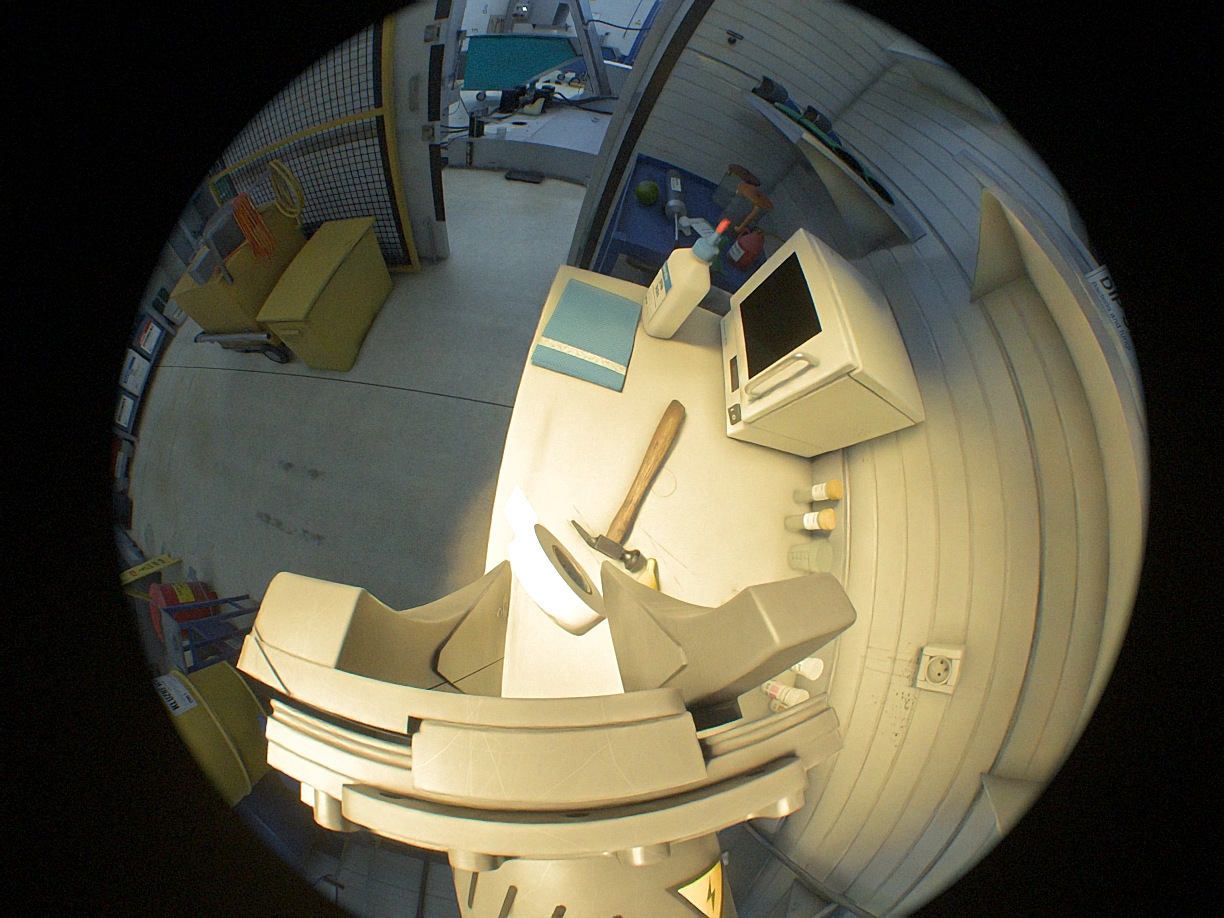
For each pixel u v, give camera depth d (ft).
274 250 1.418
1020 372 0.591
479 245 4.511
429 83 0.964
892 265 1.298
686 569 1.495
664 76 1.308
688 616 0.205
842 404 1.133
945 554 0.984
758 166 2.299
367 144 1.406
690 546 1.524
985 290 0.673
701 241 1.122
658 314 1.504
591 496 1.408
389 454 3.537
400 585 3.292
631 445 1.518
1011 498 0.664
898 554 1.266
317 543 2.893
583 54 3.781
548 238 5.025
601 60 4.468
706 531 1.569
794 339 1.125
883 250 1.341
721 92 1.414
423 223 3.152
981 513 0.821
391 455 3.546
